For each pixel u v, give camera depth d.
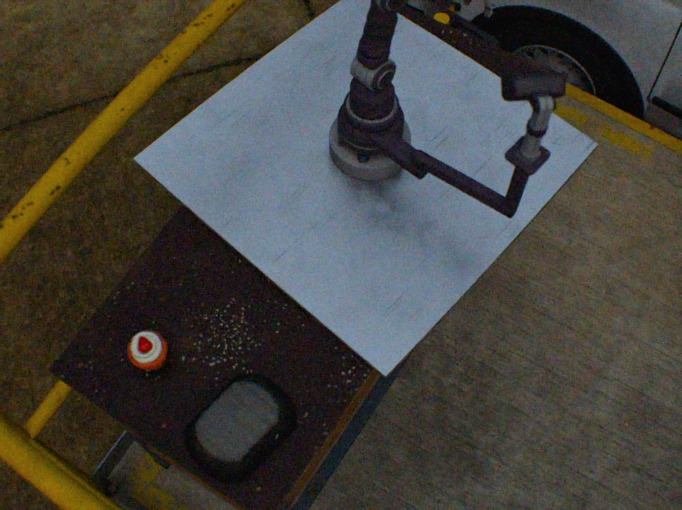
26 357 2.925
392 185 1.582
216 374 1.404
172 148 1.640
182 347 1.431
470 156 1.615
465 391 2.201
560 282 2.367
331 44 1.781
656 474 2.049
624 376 2.205
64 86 3.625
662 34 2.551
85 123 3.502
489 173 1.593
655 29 2.554
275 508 1.279
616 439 2.109
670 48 2.701
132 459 2.112
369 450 2.121
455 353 2.260
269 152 1.629
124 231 3.206
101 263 3.132
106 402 1.377
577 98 2.730
